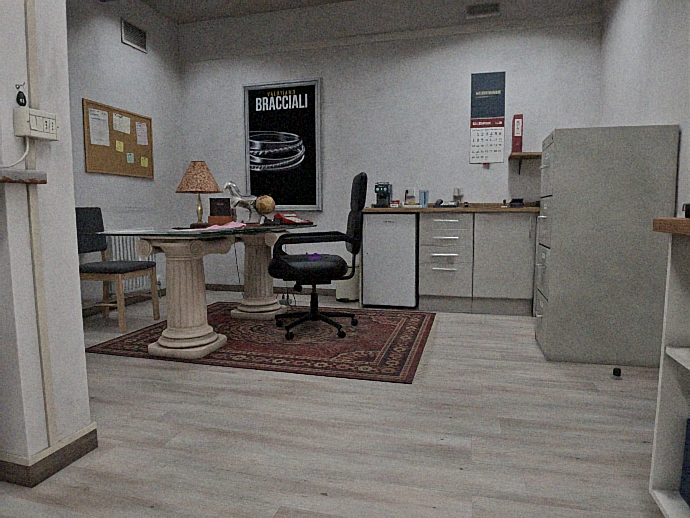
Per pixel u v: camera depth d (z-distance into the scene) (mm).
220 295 4725
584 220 2470
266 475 1473
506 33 4001
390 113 4338
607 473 1460
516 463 1533
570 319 2540
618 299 2465
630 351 2475
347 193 4527
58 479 1433
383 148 4389
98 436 1723
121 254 3956
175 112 4830
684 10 2271
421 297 3966
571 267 2512
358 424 1834
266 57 4602
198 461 1555
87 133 3700
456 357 2677
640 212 2394
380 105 4355
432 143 4266
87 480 1432
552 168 2520
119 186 4080
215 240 2757
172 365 2548
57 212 1474
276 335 3155
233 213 3286
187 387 2225
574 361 2557
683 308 1124
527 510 1285
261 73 4633
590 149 2427
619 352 2490
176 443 1677
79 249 3363
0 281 1340
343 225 4571
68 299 1524
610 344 2498
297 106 4561
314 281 3195
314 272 3012
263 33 4585
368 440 1703
